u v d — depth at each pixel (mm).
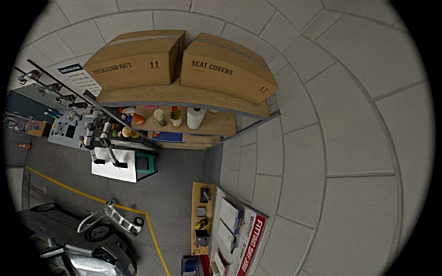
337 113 128
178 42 207
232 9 159
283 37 249
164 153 1737
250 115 426
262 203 377
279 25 187
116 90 204
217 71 261
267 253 161
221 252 429
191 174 1829
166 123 629
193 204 933
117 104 217
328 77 137
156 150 1684
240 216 414
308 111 252
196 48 197
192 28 256
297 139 300
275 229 221
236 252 301
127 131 703
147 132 987
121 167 623
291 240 128
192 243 685
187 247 1100
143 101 256
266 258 143
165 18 160
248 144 664
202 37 237
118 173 598
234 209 491
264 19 182
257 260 165
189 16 183
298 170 261
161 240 963
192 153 1957
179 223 1345
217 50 227
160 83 279
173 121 555
